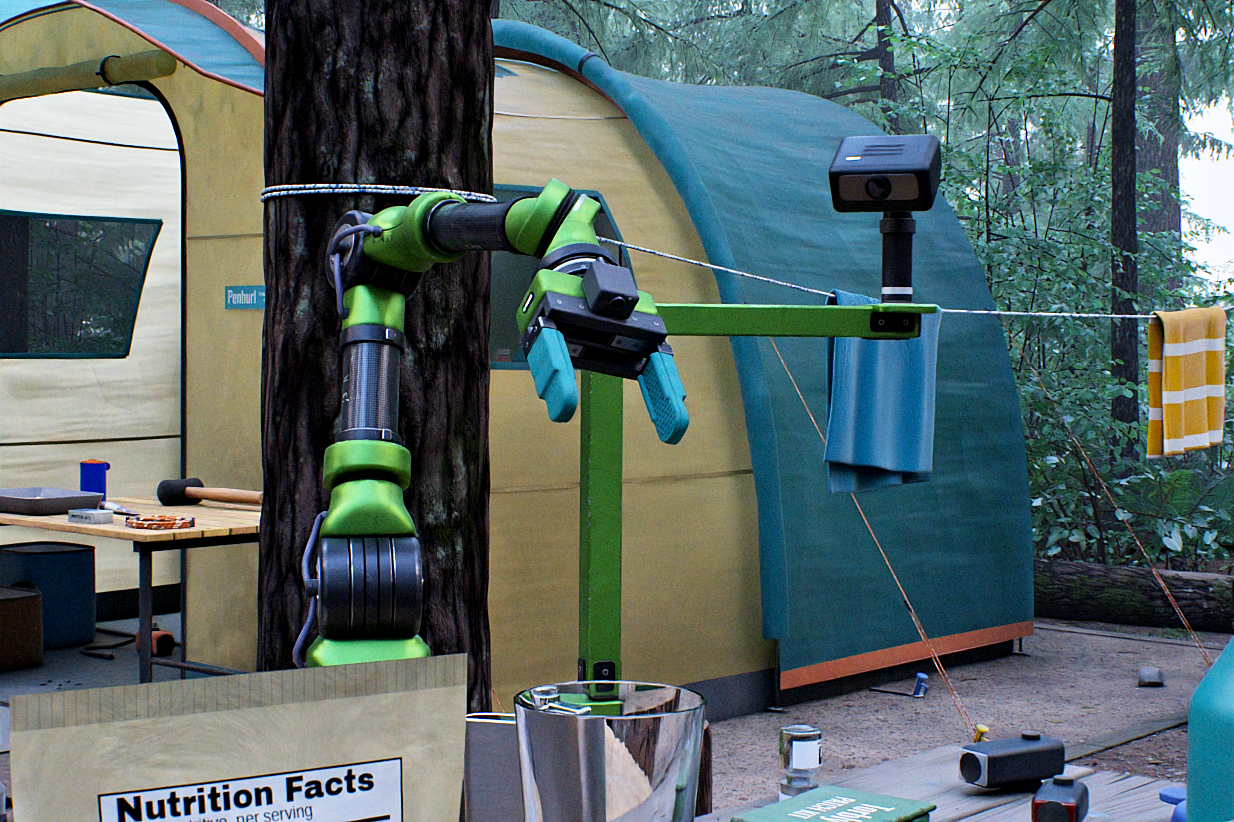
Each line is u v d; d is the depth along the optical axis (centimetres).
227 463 504.1
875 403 378.5
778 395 572.9
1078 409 925.4
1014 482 668.2
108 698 56.1
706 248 565.9
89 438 718.0
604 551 170.9
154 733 56.9
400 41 266.0
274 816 58.6
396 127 266.2
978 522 652.5
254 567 497.6
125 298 711.1
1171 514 1011.1
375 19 265.0
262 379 282.9
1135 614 748.7
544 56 622.5
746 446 566.2
